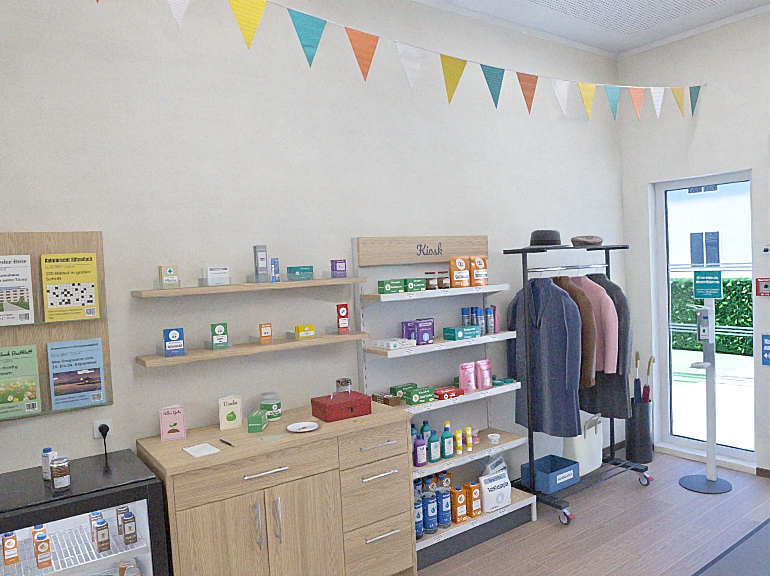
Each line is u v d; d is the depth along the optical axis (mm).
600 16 4022
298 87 3122
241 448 2456
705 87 4261
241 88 2936
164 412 2607
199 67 2811
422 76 3618
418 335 3286
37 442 2417
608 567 3025
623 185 4866
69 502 1986
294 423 2818
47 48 2427
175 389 2755
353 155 3328
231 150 2909
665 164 4556
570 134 4470
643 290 4779
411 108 3569
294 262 3116
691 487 3960
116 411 2601
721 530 3340
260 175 3000
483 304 3863
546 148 4305
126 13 2611
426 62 3636
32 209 2404
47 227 2438
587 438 3972
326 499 2663
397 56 3505
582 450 3932
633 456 4520
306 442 2586
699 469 4306
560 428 3667
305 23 2329
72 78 2486
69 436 2489
